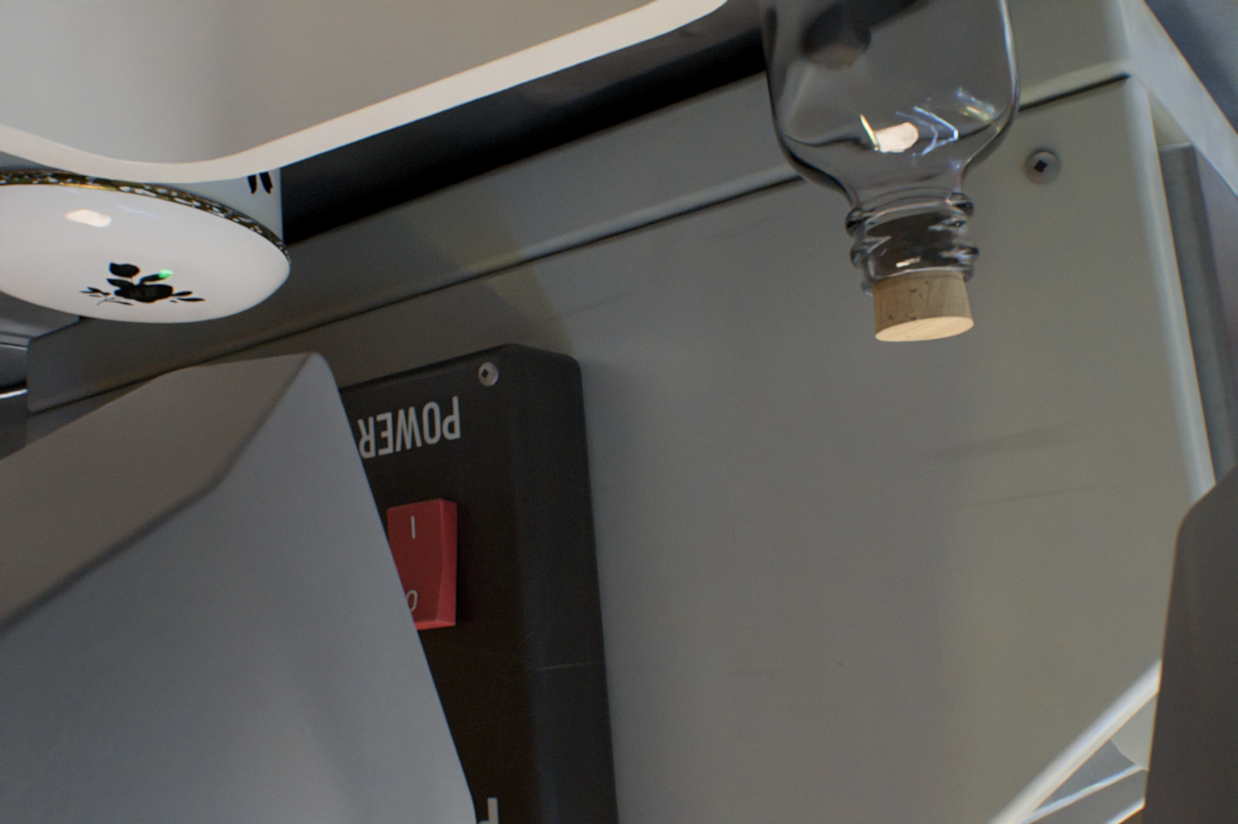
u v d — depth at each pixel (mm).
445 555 308
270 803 87
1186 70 321
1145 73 275
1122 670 251
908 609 277
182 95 238
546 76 332
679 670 309
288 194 397
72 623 69
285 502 90
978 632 268
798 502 295
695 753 304
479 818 301
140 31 237
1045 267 268
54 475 83
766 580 298
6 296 471
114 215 264
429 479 321
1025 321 269
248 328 414
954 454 275
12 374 531
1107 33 266
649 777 310
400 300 380
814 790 286
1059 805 366
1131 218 259
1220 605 56
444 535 309
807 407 296
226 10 237
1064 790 370
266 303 410
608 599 323
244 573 82
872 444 286
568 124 363
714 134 319
